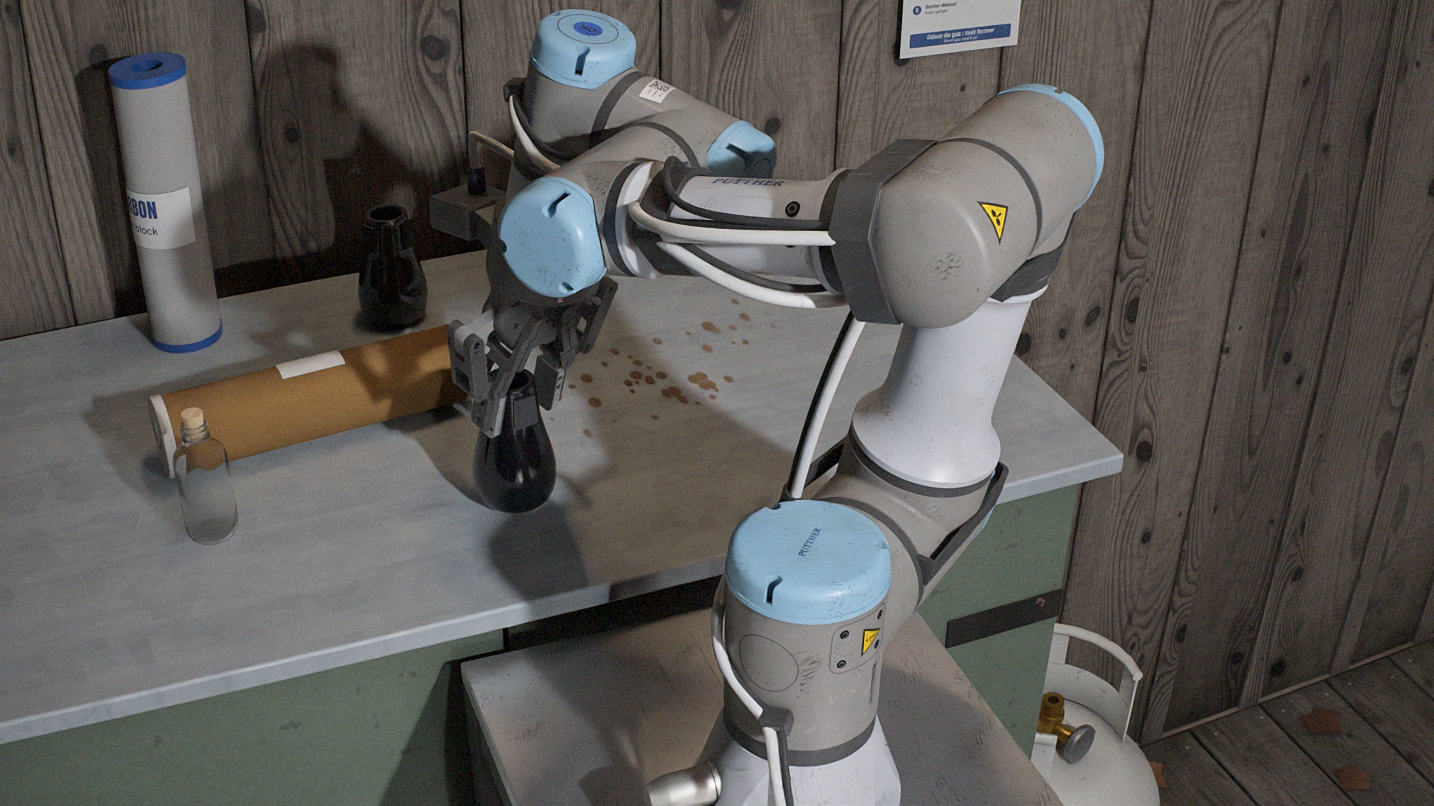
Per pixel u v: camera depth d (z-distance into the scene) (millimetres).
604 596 1138
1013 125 830
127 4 1336
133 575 1126
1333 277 2110
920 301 781
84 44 1337
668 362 1385
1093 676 1989
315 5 1406
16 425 1285
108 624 1080
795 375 1371
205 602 1104
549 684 1103
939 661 1130
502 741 1055
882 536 908
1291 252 2053
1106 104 1812
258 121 1438
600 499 1217
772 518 919
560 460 1259
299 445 1270
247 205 1473
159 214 1315
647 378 1361
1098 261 1925
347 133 1479
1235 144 1921
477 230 1108
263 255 1504
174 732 1080
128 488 1215
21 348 1389
